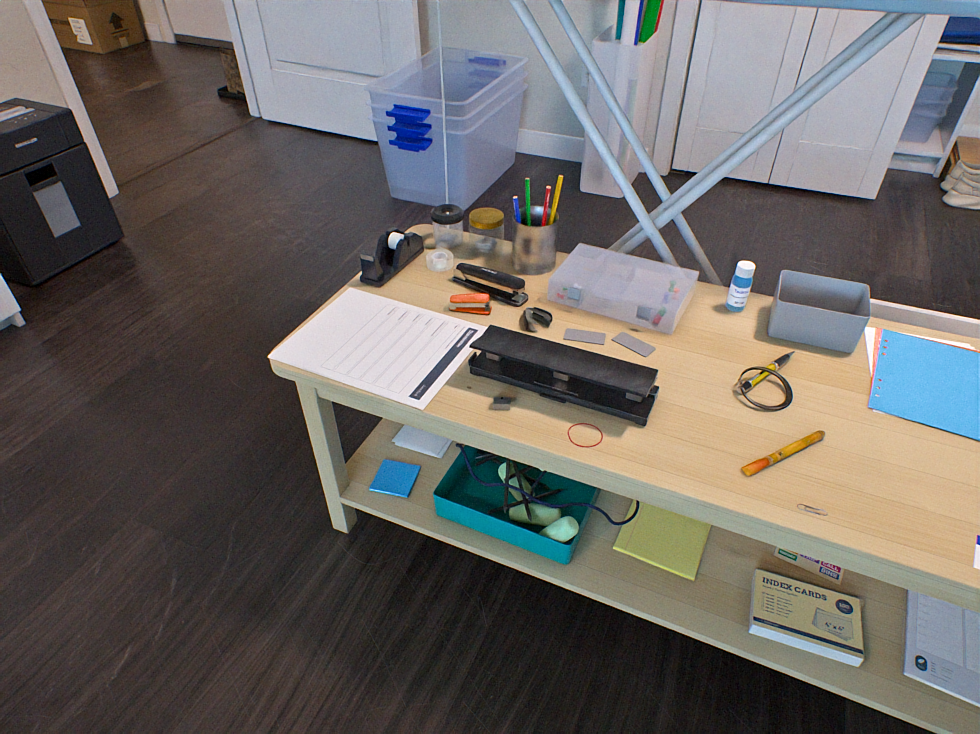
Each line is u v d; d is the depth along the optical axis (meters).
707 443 0.885
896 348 1.034
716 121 2.465
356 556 1.278
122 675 1.108
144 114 3.169
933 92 2.714
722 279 2.029
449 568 1.256
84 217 2.086
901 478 0.837
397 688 1.086
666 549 1.138
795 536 0.784
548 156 2.763
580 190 2.517
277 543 1.303
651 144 2.570
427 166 2.698
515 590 1.219
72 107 2.274
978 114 2.698
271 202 2.453
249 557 1.279
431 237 1.323
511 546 1.151
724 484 0.830
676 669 1.107
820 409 0.934
